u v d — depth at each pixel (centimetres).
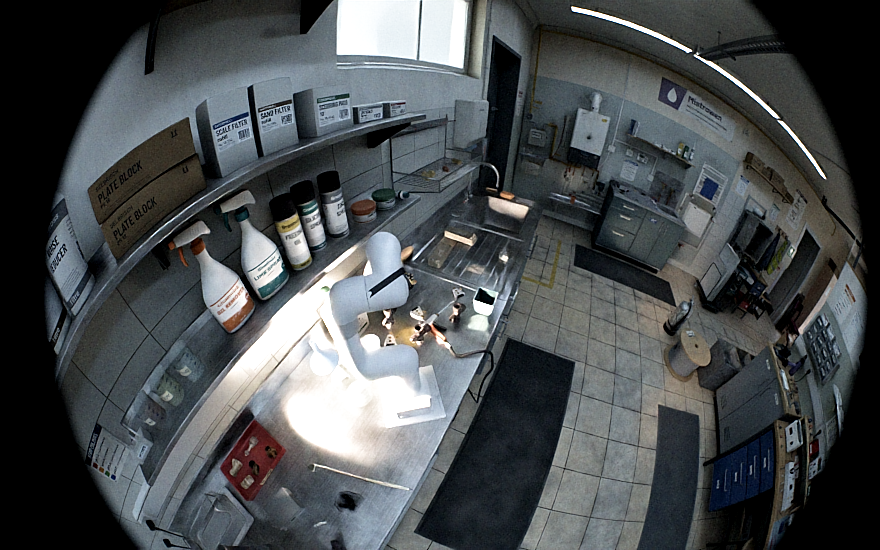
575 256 300.3
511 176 345.1
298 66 41.9
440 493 118.5
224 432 50.9
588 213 339.1
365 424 71.4
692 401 153.6
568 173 312.1
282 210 48.4
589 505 108.0
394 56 81.5
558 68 228.8
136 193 13.5
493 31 123.5
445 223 162.2
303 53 40.4
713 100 140.5
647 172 258.2
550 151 304.0
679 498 92.5
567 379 179.2
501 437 147.0
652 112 204.8
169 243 24.7
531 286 254.5
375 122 57.5
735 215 208.1
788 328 173.1
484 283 124.0
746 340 201.4
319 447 63.0
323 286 76.4
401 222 125.8
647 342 206.0
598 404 162.9
